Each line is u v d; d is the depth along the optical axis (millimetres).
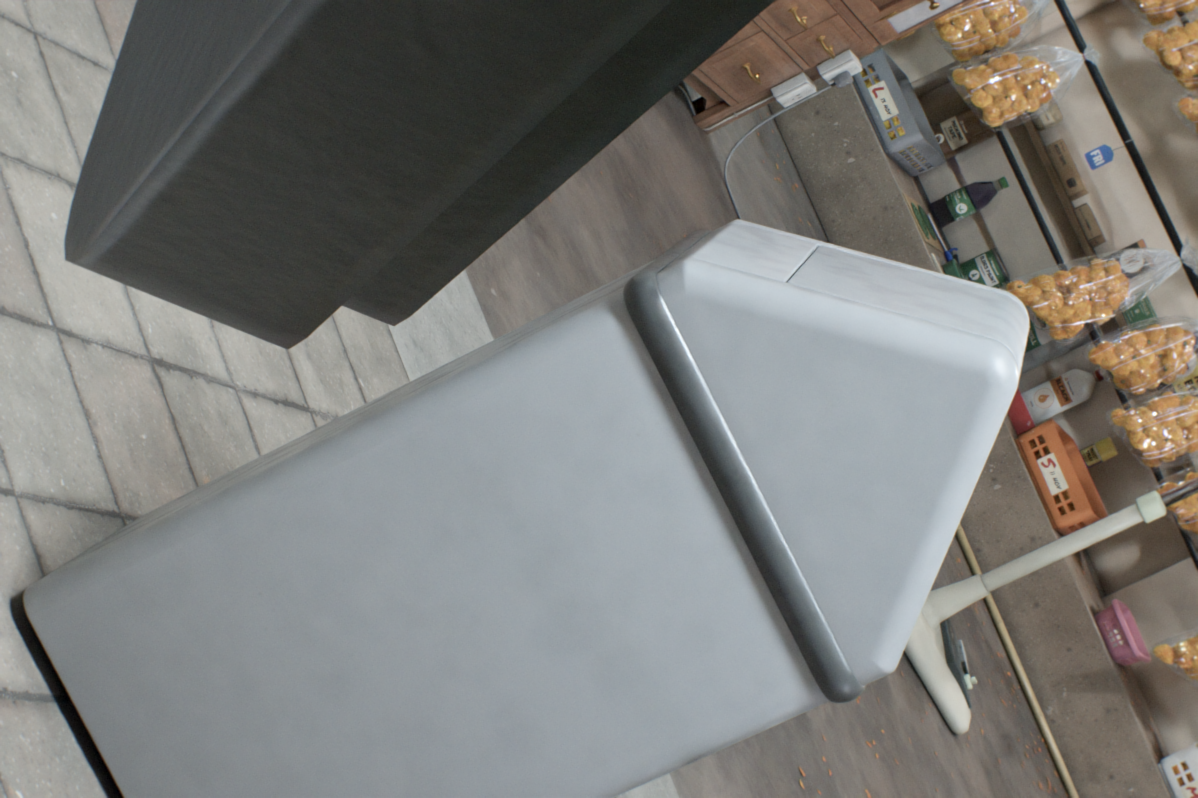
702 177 6307
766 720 2225
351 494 2253
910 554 2177
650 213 5583
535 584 2237
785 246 2393
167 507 2521
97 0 3200
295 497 2262
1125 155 8003
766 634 2209
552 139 52
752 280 2181
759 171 7100
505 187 54
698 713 2230
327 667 2281
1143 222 7958
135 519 2658
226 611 2289
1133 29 8046
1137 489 7857
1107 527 5982
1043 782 6912
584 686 2243
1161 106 7988
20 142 2807
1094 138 8039
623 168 5539
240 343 3134
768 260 2292
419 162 51
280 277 56
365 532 2256
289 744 2298
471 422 2224
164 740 2319
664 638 2224
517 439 2220
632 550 2217
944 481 2163
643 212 5524
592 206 5123
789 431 2179
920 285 2362
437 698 2268
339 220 54
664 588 2218
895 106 7658
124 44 63
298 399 3227
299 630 2280
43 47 2980
